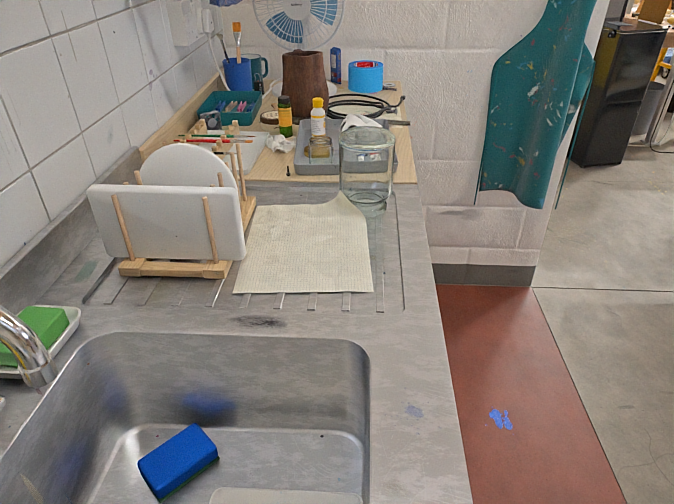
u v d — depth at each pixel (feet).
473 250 6.892
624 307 6.811
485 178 6.211
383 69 5.599
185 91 4.337
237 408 2.452
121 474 2.331
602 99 9.779
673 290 7.121
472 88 5.648
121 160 3.145
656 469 4.824
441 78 5.602
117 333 2.195
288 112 4.028
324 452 2.418
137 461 2.385
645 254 7.881
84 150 2.819
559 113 5.240
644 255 7.858
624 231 8.460
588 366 5.916
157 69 3.758
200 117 4.155
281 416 2.470
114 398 2.368
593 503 4.543
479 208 6.517
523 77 5.471
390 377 1.964
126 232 2.480
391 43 5.426
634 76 9.628
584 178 10.191
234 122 4.040
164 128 3.769
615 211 9.038
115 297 2.428
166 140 3.791
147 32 3.579
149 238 2.515
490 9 5.190
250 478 2.308
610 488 4.662
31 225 2.393
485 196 6.417
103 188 2.377
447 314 6.694
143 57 3.527
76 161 2.745
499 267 7.030
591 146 10.320
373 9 5.253
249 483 2.288
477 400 5.497
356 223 2.998
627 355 6.066
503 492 4.623
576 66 4.959
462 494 1.567
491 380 5.735
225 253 2.544
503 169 6.125
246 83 4.925
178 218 2.438
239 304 2.386
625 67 9.478
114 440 2.436
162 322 2.238
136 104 3.434
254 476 2.316
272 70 5.660
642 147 11.538
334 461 2.378
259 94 4.829
